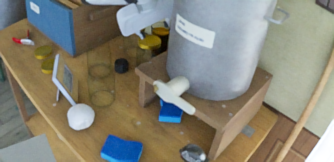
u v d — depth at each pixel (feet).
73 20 3.079
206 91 2.195
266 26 1.939
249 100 2.303
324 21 2.150
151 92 2.796
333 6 1.957
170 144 2.500
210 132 2.658
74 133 2.468
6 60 3.210
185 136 2.591
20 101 4.586
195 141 2.554
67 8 3.022
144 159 2.342
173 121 2.706
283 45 2.583
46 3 3.267
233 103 2.253
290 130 2.934
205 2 1.767
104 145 2.302
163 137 2.556
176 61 2.226
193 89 2.229
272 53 2.714
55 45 3.565
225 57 1.974
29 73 3.058
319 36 2.254
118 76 3.181
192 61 2.087
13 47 3.454
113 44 3.699
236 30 1.829
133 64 3.389
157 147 2.459
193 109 2.000
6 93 6.327
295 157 3.023
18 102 4.555
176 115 2.670
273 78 2.831
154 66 2.539
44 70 3.065
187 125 2.702
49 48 3.428
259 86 2.467
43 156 2.361
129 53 3.566
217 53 1.959
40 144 2.461
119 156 2.233
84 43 3.408
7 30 3.812
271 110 3.021
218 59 1.989
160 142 2.507
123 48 3.498
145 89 2.680
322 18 2.153
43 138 2.524
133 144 2.348
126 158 2.226
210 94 2.206
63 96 2.829
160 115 2.660
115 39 3.803
